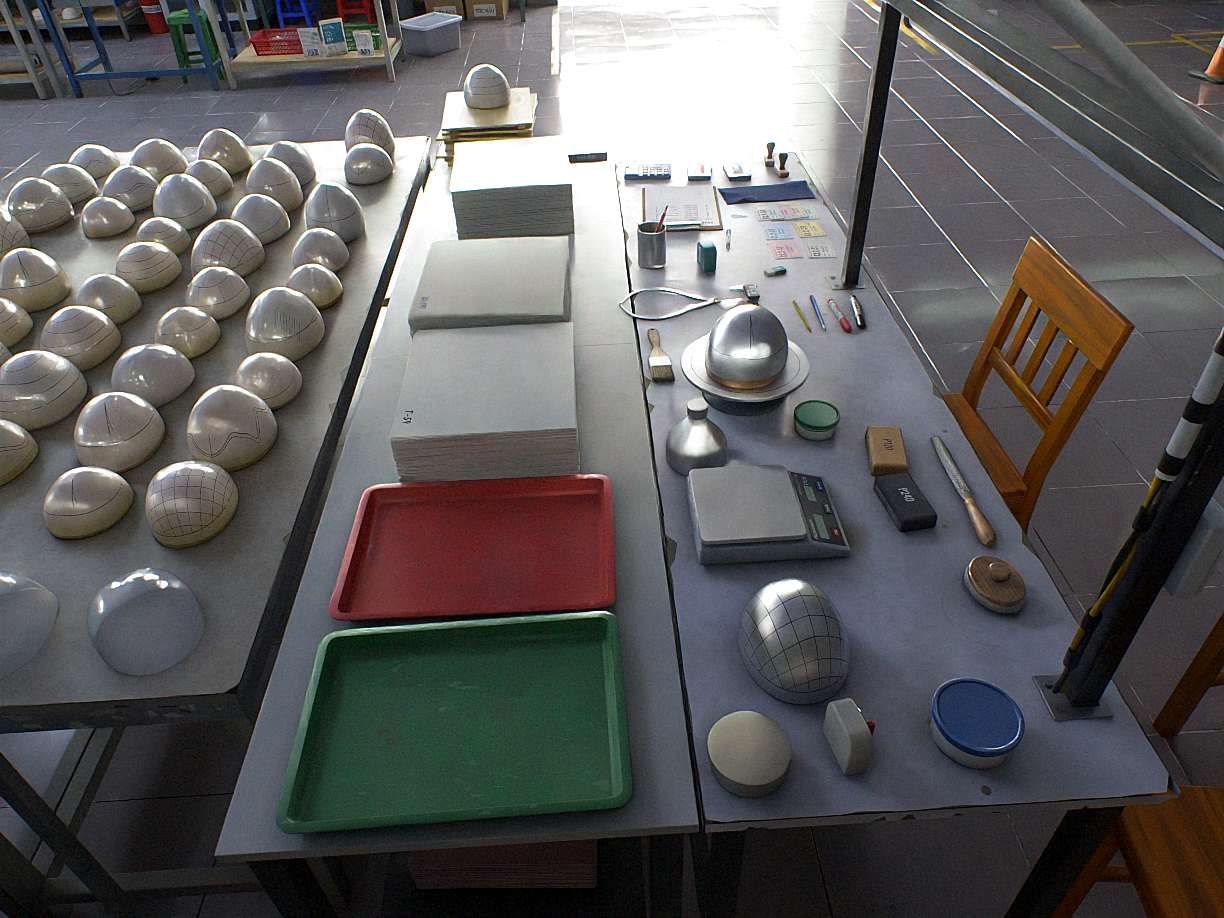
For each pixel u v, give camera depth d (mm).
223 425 1597
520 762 1140
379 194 2682
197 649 1306
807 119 5317
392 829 1078
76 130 5665
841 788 1099
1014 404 2956
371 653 1289
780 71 6138
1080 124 1080
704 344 1799
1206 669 1791
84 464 1636
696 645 1284
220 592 1396
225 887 1649
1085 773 1103
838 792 1095
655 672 1249
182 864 1806
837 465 1596
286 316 1912
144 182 2657
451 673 1256
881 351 1891
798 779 1111
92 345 1934
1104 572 2346
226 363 1940
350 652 1291
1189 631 2182
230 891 1660
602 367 1881
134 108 5999
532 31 7313
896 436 1605
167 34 7710
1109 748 1129
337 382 1864
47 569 1451
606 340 1968
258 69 6177
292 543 1496
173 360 1834
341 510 1548
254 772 1147
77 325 1924
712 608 1339
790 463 1605
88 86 6479
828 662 1164
